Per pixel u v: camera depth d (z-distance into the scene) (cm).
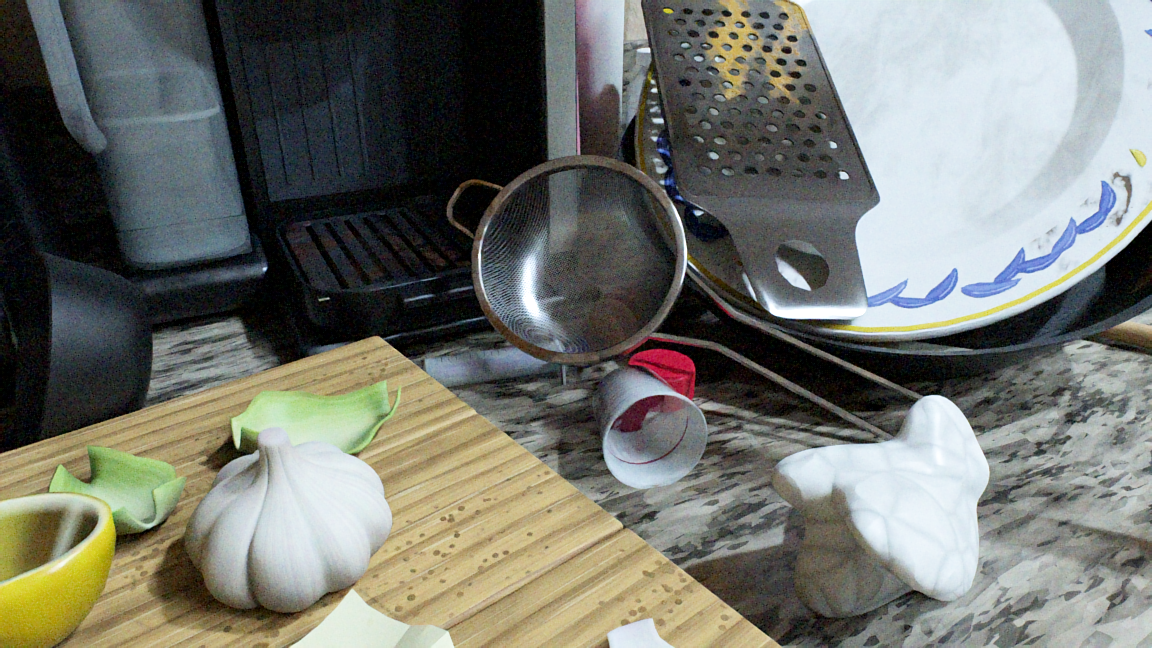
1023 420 36.6
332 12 47.2
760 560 28.6
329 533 22.1
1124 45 45.2
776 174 46.8
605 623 22.5
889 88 48.9
